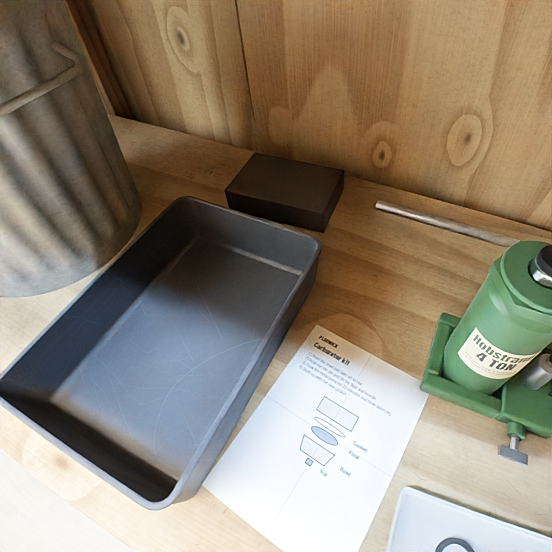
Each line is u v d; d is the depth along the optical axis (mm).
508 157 496
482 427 329
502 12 379
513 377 339
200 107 674
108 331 390
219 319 405
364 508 288
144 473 299
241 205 512
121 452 312
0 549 417
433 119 503
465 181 553
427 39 432
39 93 271
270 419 337
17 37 277
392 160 583
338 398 349
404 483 300
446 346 352
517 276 236
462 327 307
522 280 234
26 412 283
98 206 422
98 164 409
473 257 468
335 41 481
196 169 598
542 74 405
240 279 442
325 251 476
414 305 420
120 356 375
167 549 268
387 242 486
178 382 356
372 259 467
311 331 399
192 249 475
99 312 374
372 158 596
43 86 273
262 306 416
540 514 280
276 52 529
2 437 320
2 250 367
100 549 425
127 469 290
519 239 488
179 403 342
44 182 349
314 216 478
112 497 291
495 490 294
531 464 306
